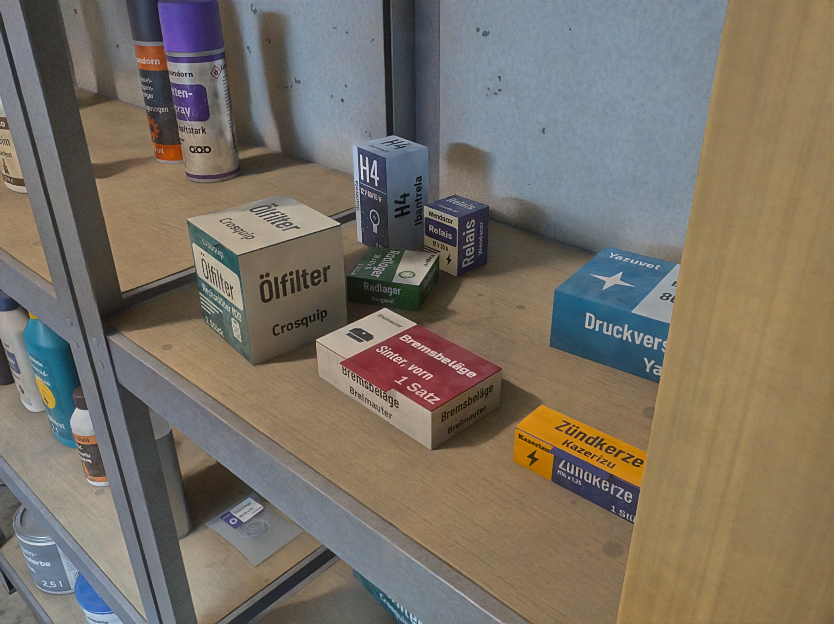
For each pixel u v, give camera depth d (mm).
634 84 611
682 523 159
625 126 630
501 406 485
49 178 526
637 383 507
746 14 114
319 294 544
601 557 374
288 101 937
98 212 569
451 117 760
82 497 1043
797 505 138
